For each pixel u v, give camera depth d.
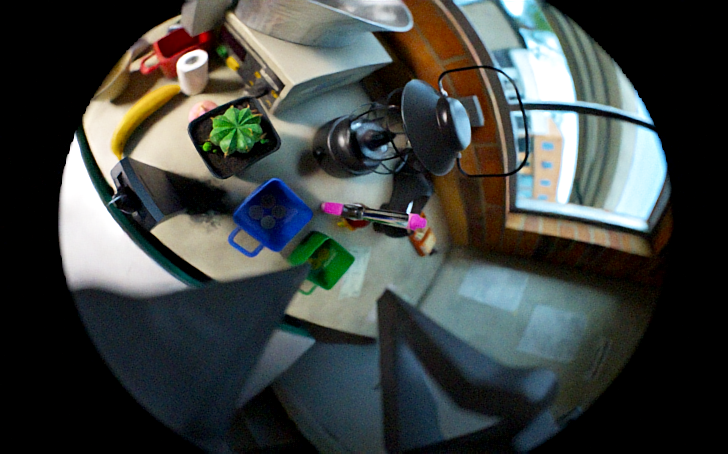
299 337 0.341
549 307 0.376
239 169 0.155
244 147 0.138
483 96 0.260
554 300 0.379
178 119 0.127
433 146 0.160
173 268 0.180
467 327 0.526
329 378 0.583
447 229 0.746
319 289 0.357
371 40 0.175
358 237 0.405
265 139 0.170
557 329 0.293
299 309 0.330
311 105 0.267
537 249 0.496
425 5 0.108
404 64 0.280
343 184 0.352
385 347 0.052
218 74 0.137
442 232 0.713
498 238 0.615
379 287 0.494
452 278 0.723
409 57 0.263
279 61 0.115
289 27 0.081
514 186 0.479
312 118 0.276
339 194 0.351
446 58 0.224
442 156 0.173
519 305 0.466
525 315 0.423
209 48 0.082
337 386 0.535
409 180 0.405
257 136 0.144
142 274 0.120
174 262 0.515
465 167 0.468
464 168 0.473
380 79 0.343
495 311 0.510
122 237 0.093
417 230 0.357
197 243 0.191
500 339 0.416
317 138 0.267
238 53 0.105
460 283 0.684
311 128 0.281
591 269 0.310
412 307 0.059
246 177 0.230
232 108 0.115
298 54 0.124
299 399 0.501
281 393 0.539
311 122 0.277
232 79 0.159
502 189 0.437
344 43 0.144
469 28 0.151
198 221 0.189
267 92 0.165
